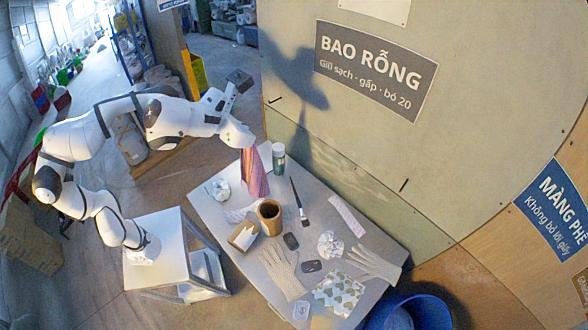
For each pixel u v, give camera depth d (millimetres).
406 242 831
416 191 656
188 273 785
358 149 776
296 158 1170
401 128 581
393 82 513
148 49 3029
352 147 795
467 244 554
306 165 1131
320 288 745
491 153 375
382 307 771
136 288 699
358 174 853
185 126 435
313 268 789
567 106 131
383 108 593
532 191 288
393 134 616
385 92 552
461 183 494
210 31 5790
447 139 473
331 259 830
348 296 718
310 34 623
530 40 158
